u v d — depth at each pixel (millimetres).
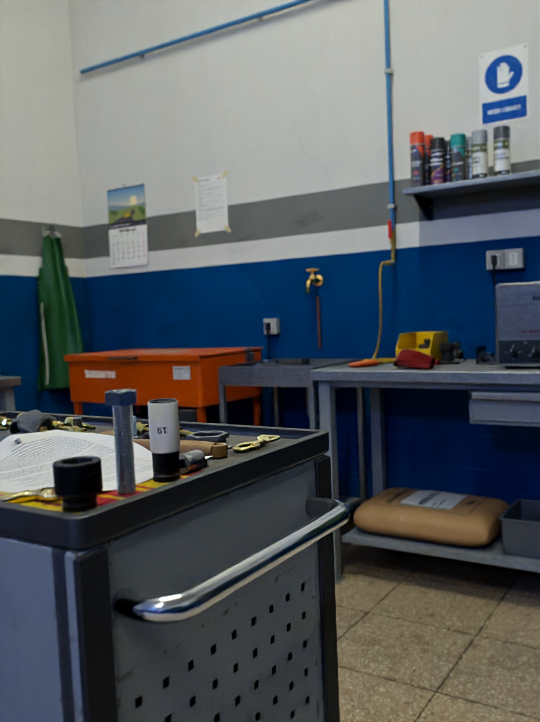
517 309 2447
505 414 2450
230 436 1013
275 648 844
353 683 2086
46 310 4024
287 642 868
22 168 3930
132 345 4159
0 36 3807
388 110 3141
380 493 3071
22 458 886
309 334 3502
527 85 2852
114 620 617
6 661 641
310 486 914
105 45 4076
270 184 3552
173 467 727
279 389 3565
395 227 3211
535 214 2879
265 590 825
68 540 581
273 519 838
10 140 3863
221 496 751
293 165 3471
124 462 677
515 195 2915
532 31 2827
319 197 3408
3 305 3828
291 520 874
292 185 3483
